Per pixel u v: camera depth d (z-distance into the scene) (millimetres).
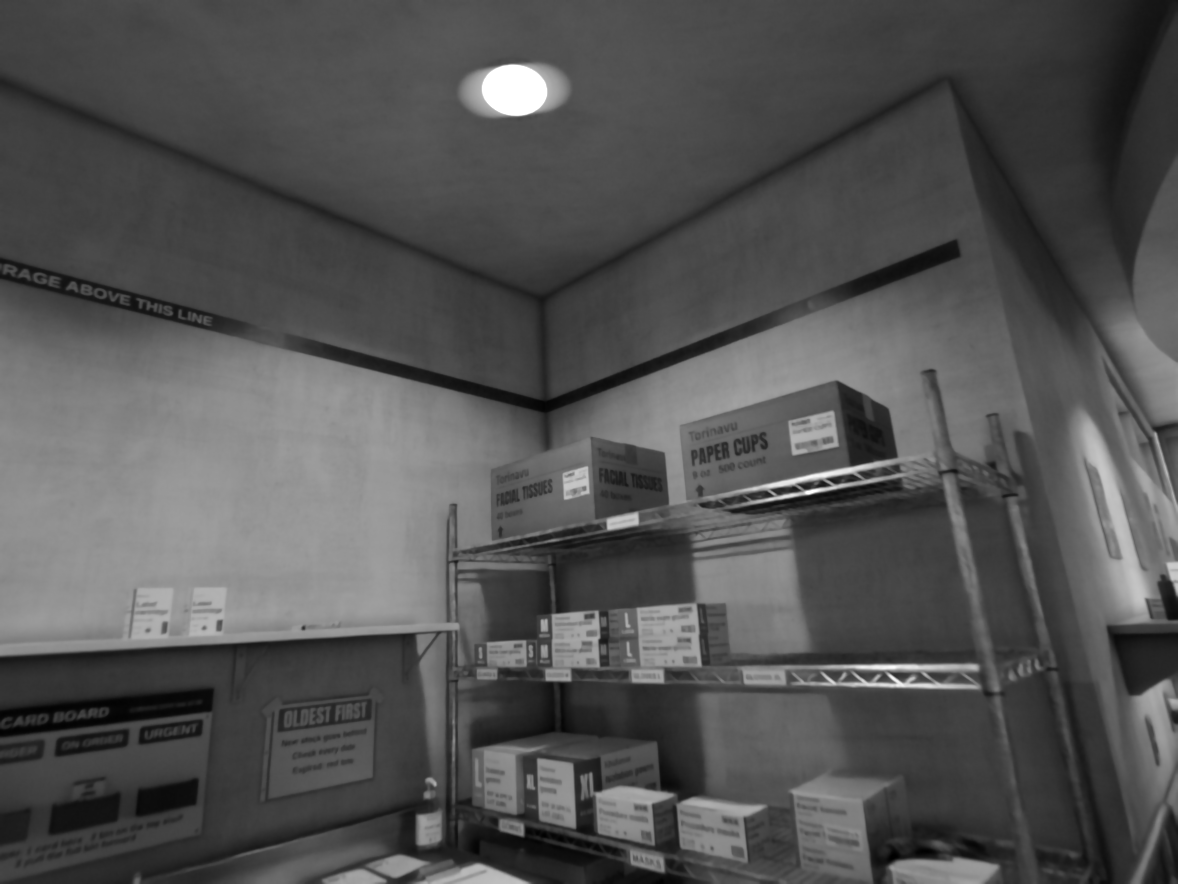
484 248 2383
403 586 2034
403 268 2304
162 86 1616
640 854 1448
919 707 1553
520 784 1813
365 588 1944
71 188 1629
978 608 1077
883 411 1535
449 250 2382
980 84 1764
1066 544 1469
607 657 1687
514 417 2524
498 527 2038
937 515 1589
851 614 1695
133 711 1480
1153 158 1519
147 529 1585
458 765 2033
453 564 2112
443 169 1964
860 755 1627
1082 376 2502
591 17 1501
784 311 1965
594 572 2337
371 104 1709
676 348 2233
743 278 2087
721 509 1446
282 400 1891
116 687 1475
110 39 1484
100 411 1569
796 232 1979
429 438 2224
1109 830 1287
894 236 1768
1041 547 1435
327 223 2126
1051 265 2592
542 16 1491
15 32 1454
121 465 1576
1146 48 1679
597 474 1789
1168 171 1457
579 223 2269
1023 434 1491
